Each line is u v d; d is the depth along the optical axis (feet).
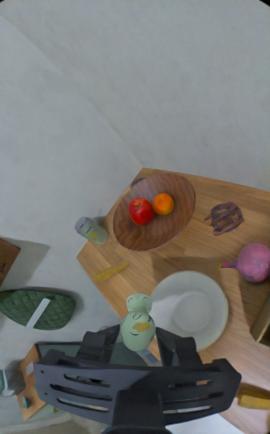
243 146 0.890
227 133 0.895
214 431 0.535
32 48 0.880
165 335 0.468
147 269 1.346
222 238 1.102
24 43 0.808
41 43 0.837
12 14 0.503
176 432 0.660
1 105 0.986
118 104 1.289
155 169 2.014
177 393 0.221
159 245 1.145
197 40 0.461
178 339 0.382
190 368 0.278
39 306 1.679
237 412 0.411
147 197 1.662
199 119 0.949
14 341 1.766
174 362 0.338
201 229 1.245
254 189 1.111
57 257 1.881
